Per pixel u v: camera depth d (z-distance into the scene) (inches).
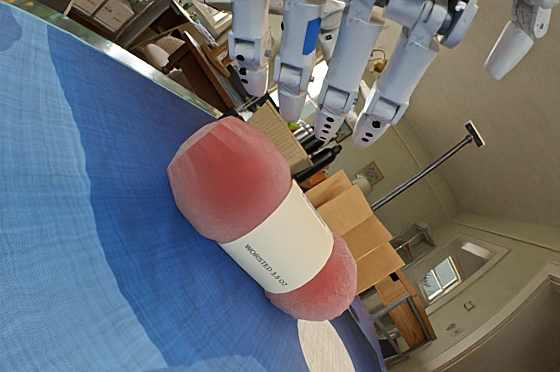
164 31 80.40
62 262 2.78
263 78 4.00
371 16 2.40
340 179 20.74
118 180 5.13
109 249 3.90
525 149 60.40
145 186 6.06
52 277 2.47
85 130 4.63
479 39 52.32
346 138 159.81
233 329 5.86
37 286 2.14
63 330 2.18
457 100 87.12
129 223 4.79
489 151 84.43
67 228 3.18
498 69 2.64
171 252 5.61
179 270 5.49
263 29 2.99
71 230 3.25
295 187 6.96
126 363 2.80
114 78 6.98
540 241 60.25
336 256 7.45
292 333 8.48
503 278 64.59
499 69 2.63
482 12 42.85
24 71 2.94
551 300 46.60
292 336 8.33
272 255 6.44
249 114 46.17
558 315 45.24
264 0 2.54
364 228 18.13
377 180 156.20
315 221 7.18
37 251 2.40
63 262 2.80
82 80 5.13
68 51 4.77
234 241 6.28
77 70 5.01
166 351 3.68
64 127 3.97
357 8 2.18
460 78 75.75
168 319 4.23
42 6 3.67
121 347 2.92
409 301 44.89
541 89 39.75
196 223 6.11
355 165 159.44
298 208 6.68
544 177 55.48
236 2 2.53
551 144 45.91
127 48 79.01
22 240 2.20
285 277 6.81
